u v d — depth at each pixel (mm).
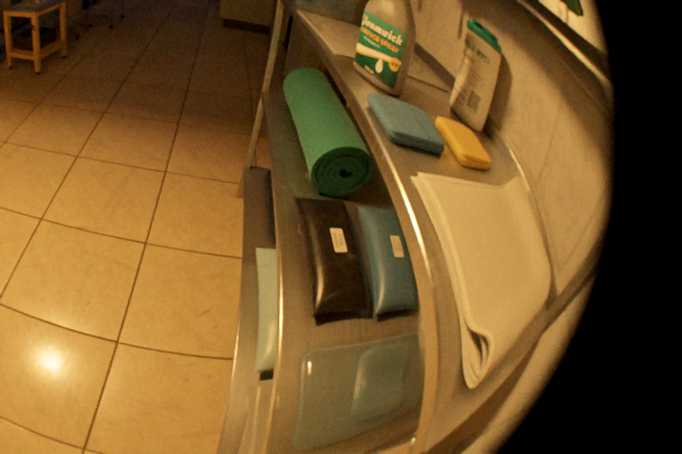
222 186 1538
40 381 758
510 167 264
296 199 714
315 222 626
